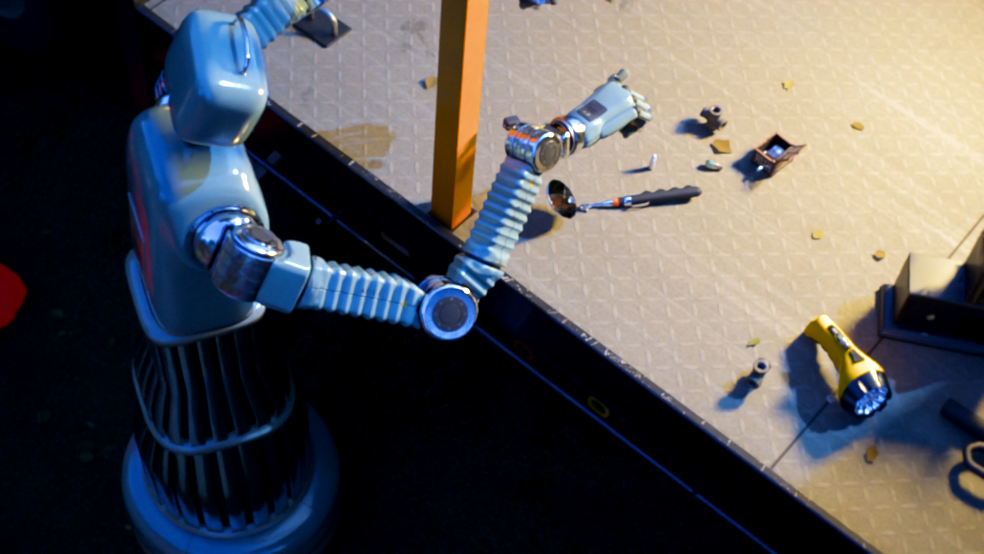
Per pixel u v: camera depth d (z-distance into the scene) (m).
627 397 2.351
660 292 2.416
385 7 2.768
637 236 2.482
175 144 2.134
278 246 2.114
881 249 2.500
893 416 2.301
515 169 2.206
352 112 2.606
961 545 2.170
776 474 2.213
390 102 2.625
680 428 2.296
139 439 2.769
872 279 2.460
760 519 3.259
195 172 2.112
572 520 3.230
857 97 2.711
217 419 2.583
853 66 2.759
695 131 2.631
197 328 2.353
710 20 2.805
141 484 2.949
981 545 2.172
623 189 2.540
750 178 2.574
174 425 2.576
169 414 2.562
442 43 2.130
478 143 2.581
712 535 3.228
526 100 2.649
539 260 2.439
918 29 2.835
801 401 2.307
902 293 2.352
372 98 2.628
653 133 2.622
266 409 2.619
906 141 2.654
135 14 2.737
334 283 2.143
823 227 2.520
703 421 2.261
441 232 2.445
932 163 2.626
